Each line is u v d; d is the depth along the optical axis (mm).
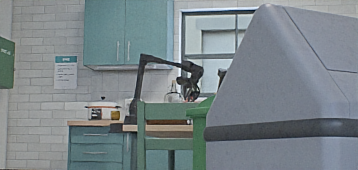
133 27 5883
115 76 6165
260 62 1232
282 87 1174
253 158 1229
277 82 1187
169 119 2967
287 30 1198
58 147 6187
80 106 6197
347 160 1080
